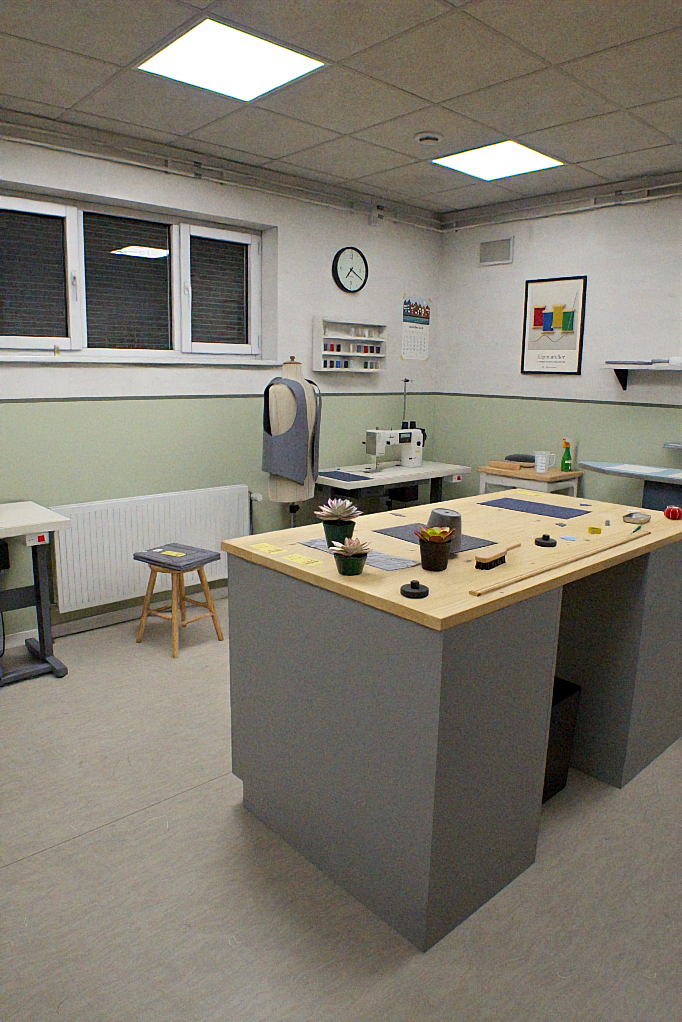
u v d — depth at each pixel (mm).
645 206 4003
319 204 4355
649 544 2167
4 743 2567
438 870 1634
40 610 3205
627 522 2467
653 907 1802
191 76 2725
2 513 3095
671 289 3957
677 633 2475
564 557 1984
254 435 4299
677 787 2358
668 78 2606
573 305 4427
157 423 3839
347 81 2764
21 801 2219
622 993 1533
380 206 4655
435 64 2584
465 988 1555
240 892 1854
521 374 4793
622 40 2319
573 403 4523
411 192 4524
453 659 1531
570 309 4446
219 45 2450
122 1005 1486
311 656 1853
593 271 4303
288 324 4342
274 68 2649
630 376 4211
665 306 3996
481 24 2254
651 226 3994
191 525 3967
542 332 4621
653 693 2408
